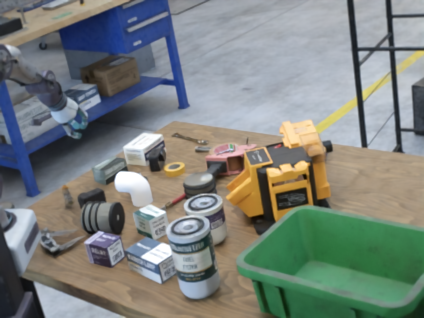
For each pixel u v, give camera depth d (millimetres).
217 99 5231
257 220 1871
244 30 6796
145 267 1732
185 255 1567
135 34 4686
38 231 1736
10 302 1539
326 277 1611
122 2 4525
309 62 5623
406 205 1839
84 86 4898
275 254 1588
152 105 5357
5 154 4363
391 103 4609
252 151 1895
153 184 2205
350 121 4465
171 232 1578
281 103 4941
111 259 1807
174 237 1558
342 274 1611
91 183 2289
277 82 5337
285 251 1615
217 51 6327
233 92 5306
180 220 1613
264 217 1867
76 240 1944
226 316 1555
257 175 1819
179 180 2199
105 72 4928
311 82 5211
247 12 7401
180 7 8148
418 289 1312
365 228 1564
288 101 4952
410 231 1498
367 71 5216
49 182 4421
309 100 4901
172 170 2226
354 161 2111
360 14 6602
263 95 5141
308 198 1808
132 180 2067
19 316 1546
